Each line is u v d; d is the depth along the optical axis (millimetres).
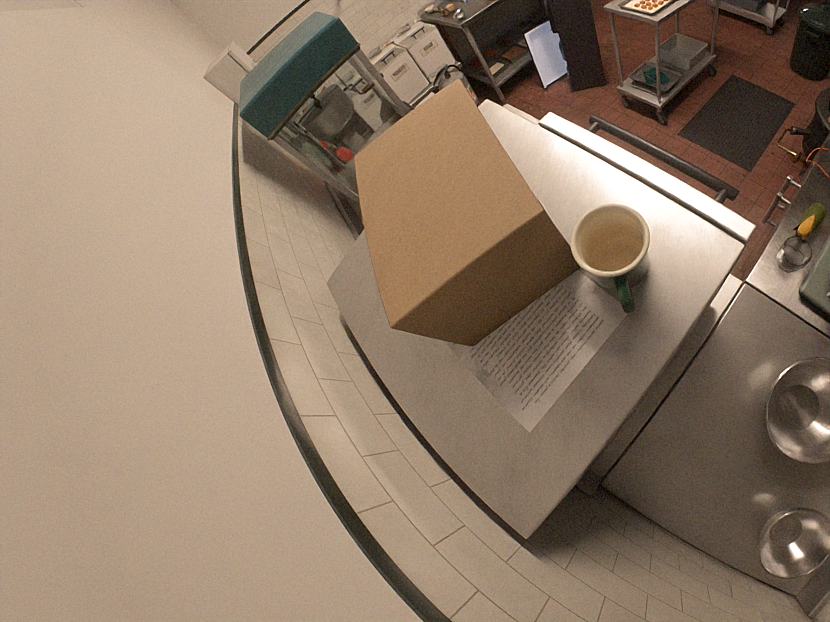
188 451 93
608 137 2249
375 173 325
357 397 366
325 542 146
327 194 963
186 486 78
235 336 215
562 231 460
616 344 401
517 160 512
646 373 387
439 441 356
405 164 324
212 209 283
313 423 249
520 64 2337
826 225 959
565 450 355
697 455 746
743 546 645
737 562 628
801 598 546
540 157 511
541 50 2185
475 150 322
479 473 342
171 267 162
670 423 779
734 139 2196
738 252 438
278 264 402
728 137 2203
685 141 2207
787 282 900
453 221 290
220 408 143
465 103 354
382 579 159
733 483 714
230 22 708
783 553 612
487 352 400
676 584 452
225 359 182
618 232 429
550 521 455
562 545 407
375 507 230
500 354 399
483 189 302
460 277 277
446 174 313
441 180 310
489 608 209
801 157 1760
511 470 345
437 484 350
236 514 97
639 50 2632
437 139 334
